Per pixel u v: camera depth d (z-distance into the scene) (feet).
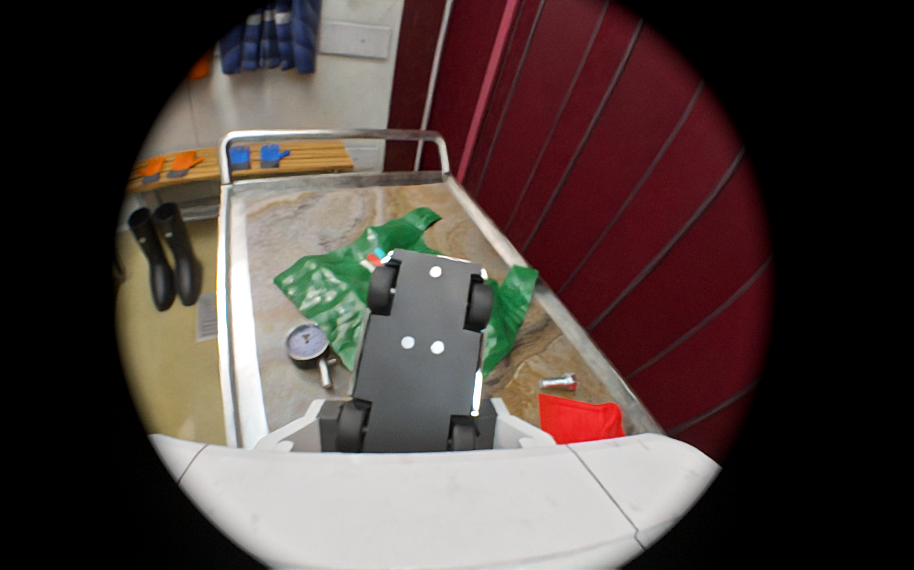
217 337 3.907
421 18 4.710
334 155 5.233
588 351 1.633
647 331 3.027
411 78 5.491
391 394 0.385
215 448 0.264
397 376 0.391
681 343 2.801
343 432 0.357
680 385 2.744
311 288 1.420
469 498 0.236
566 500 0.232
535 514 0.219
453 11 4.740
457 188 2.487
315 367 1.214
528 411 1.308
